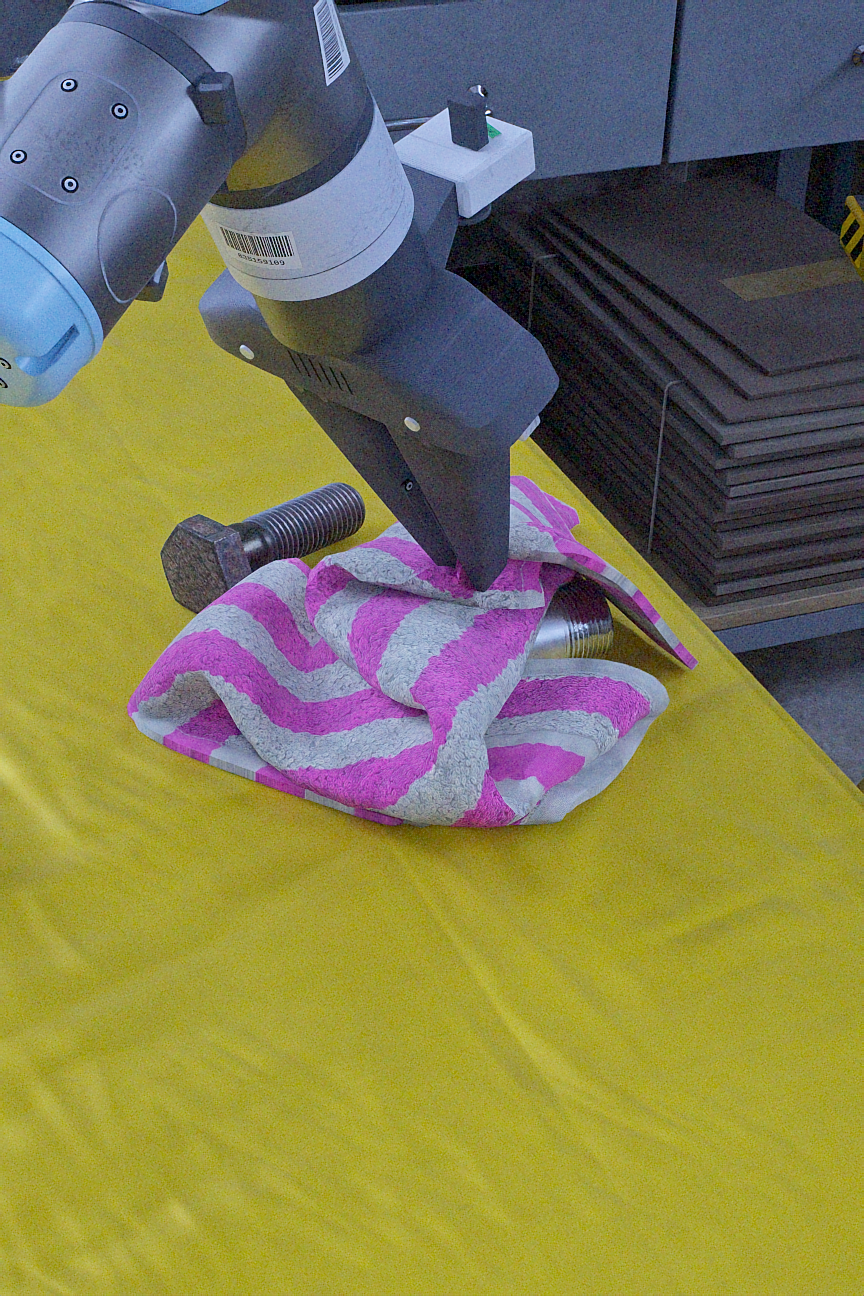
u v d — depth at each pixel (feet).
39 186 2.196
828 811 3.046
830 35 6.484
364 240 2.549
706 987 2.762
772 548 7.451
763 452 7.219
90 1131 2.533
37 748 3.082
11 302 2.169
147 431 3.777
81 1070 2.607
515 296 8.362
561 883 2.905
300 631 3.196
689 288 7.823
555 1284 2.389
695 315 7.664
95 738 3.105
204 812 2.988
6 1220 2.427
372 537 3.544
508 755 2.986
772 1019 2.722
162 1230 2.425
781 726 3.194
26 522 3.537
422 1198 2.476
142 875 2.883
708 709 3.219
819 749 3.155
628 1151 2.543
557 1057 2.656
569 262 8.061
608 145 6.395
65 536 3.509
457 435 2.657
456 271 8.804
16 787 3.013
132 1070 2.610
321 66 2.399
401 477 2.956
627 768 3.102
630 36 6.258
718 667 3.303
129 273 2.258
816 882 2.928
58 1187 2.466
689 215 8.304
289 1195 2.471
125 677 3.221
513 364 2.659
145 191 2.246
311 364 2.736
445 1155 2.527
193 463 3.701
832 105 6.597
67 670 3.229
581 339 7.945
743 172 9.078
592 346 7.829
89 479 3.647
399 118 5.988
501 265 8.418
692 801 3.050
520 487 3.487
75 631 3.306
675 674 3.284
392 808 2.912
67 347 2.222
